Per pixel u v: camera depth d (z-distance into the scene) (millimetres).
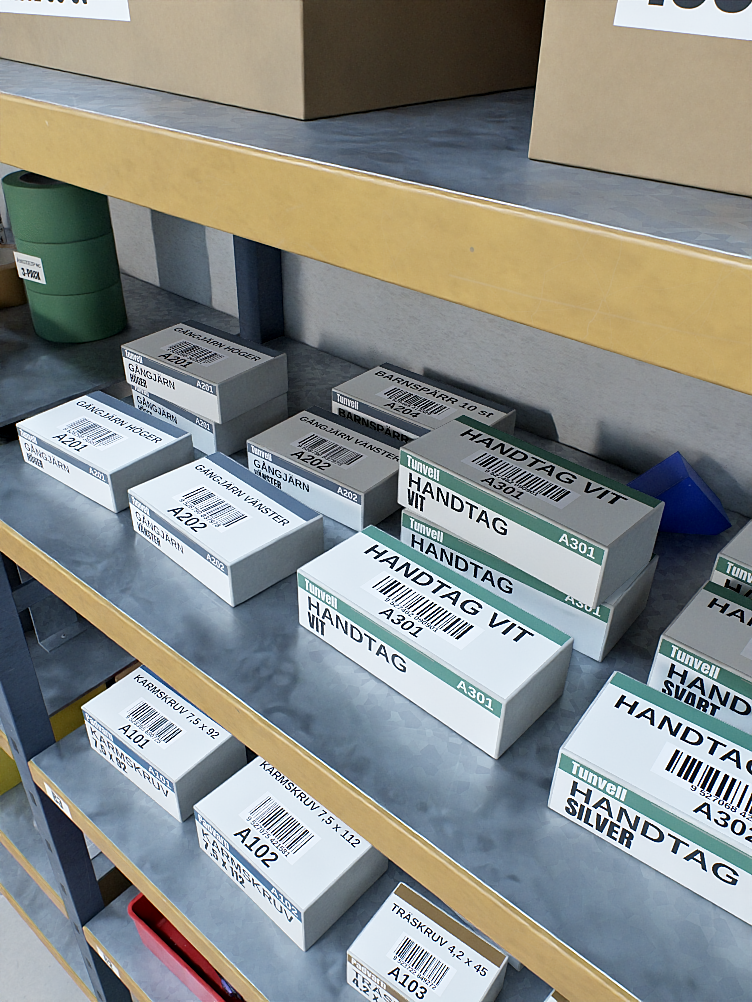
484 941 753
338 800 492
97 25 444
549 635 517
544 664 496
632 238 233
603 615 548
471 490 573
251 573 605
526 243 255
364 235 296
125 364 805
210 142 329
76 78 463
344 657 567
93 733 964
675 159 279
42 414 760
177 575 636
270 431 744
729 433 709
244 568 597
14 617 882
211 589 620
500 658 499
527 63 462
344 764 493
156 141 350
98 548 662
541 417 832
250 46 371
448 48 413
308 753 500
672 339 237
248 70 378
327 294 959
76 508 707
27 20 489
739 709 504
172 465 734
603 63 280
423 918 769
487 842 452
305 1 342
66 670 1094
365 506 672
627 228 237
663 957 402
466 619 527
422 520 619
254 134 340
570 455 801
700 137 271
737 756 442
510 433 789
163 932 1166
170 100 407
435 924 765
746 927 416
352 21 364
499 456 599
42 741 982
